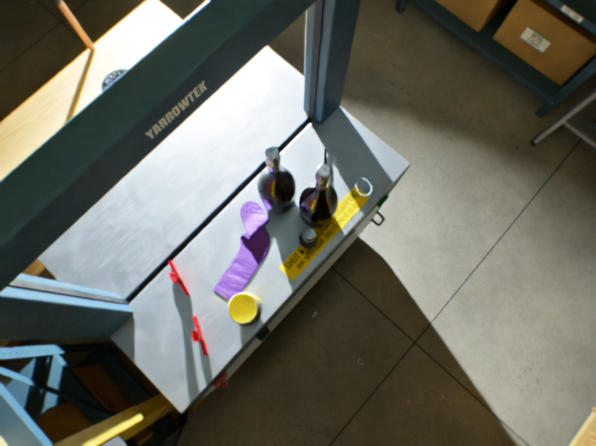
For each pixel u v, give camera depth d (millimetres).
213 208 1144
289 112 1215
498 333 1831
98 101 558
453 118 2086
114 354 1815
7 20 2241
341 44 902
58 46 2199
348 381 1785
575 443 1564
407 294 1874
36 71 2162
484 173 2014
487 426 1738
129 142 567
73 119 551
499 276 1892
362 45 2192
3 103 2118
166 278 1098
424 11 2110
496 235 1939
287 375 1792
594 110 2095
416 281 1888
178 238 1124
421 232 1944
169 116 597
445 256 1915
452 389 1775
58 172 533
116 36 1607
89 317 872
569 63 1848
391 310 1857
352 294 1875
